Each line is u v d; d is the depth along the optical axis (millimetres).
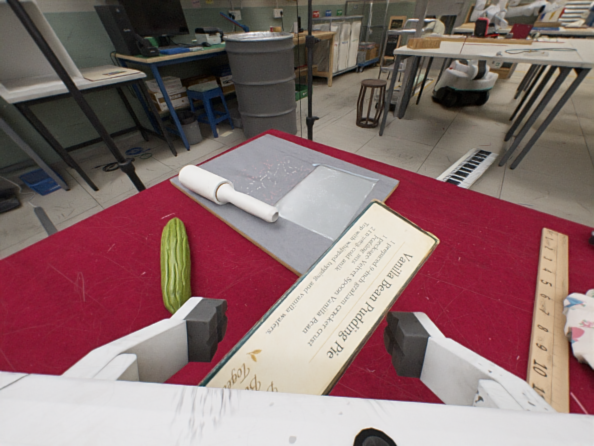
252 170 492
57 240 372
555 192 1629
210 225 390
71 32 1744
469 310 272
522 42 1881
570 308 255
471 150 1964
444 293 289
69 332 264
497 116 2720
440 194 438
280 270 320
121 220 404
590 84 3629
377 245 89
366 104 3158
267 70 1866
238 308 281
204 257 340
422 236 89
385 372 228
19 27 1473
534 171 1836
